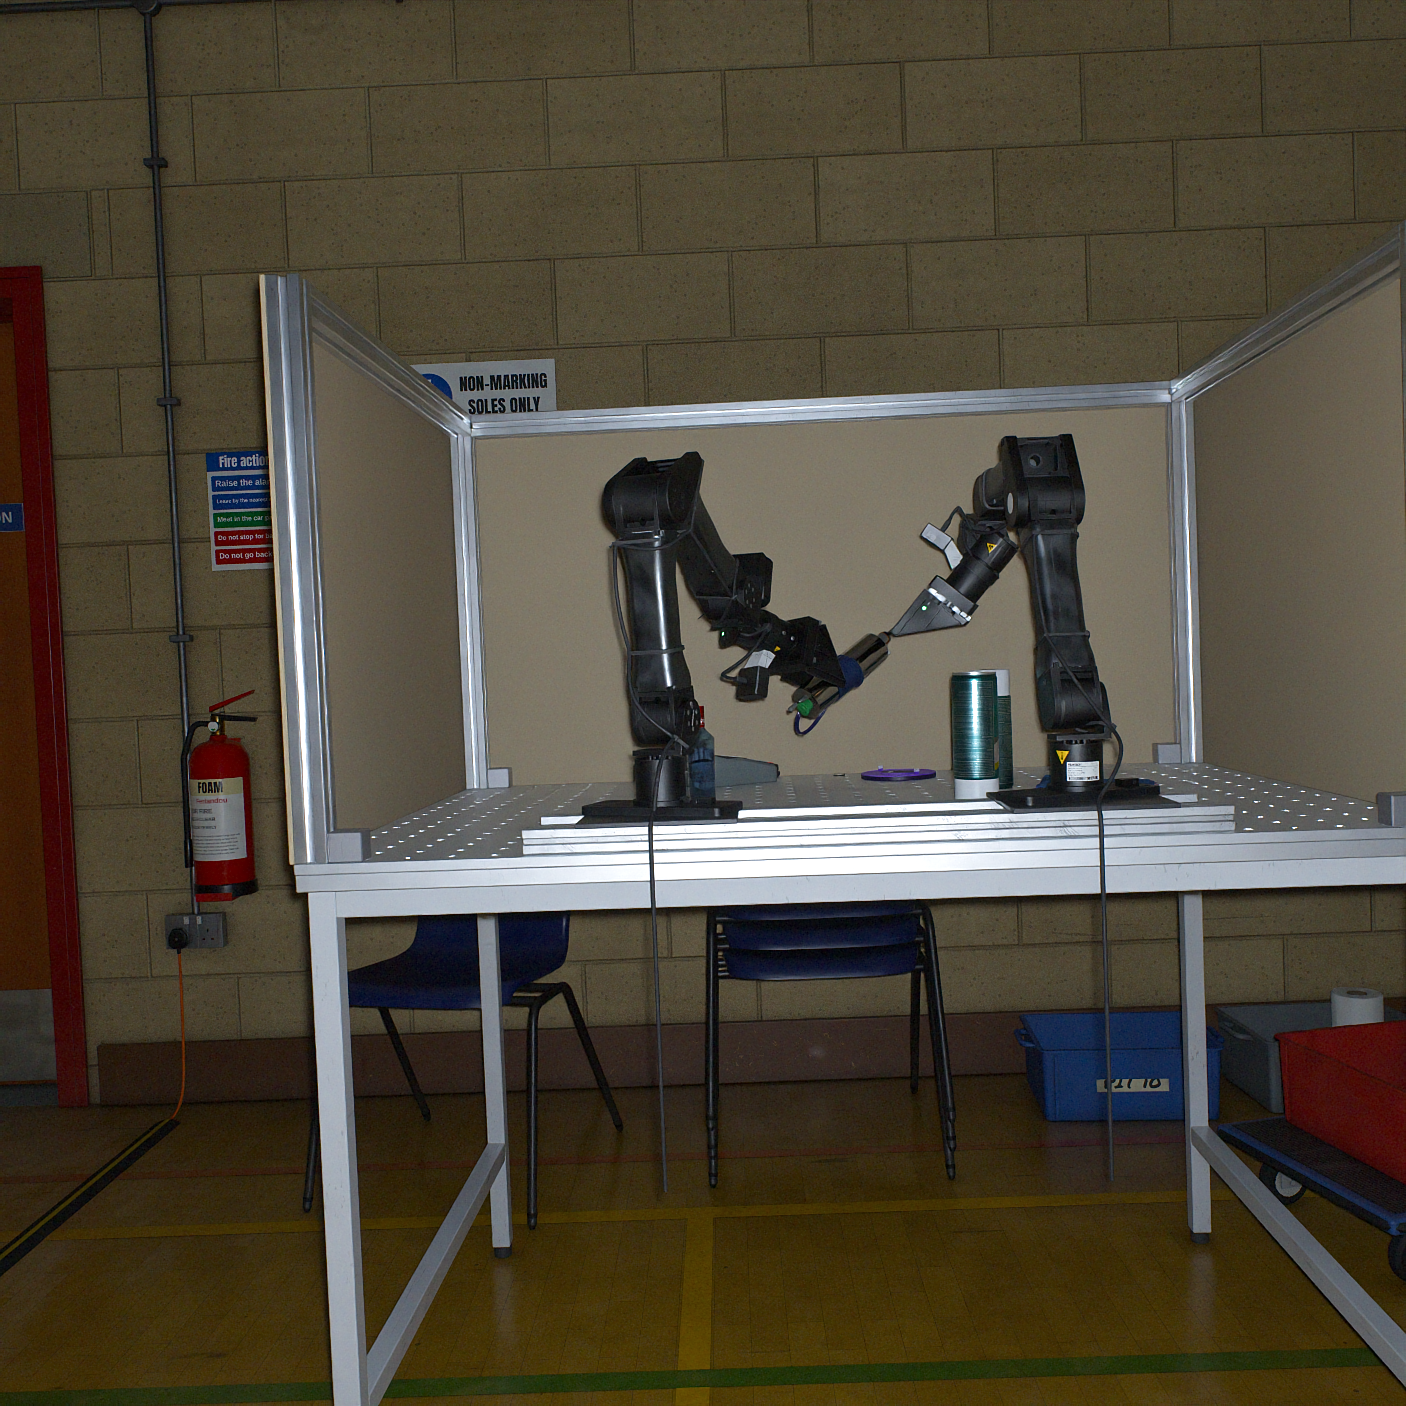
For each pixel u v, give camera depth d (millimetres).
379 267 3339
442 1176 2842
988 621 2398
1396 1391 1892
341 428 1768
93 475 3366
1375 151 3296
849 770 2418
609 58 3312
